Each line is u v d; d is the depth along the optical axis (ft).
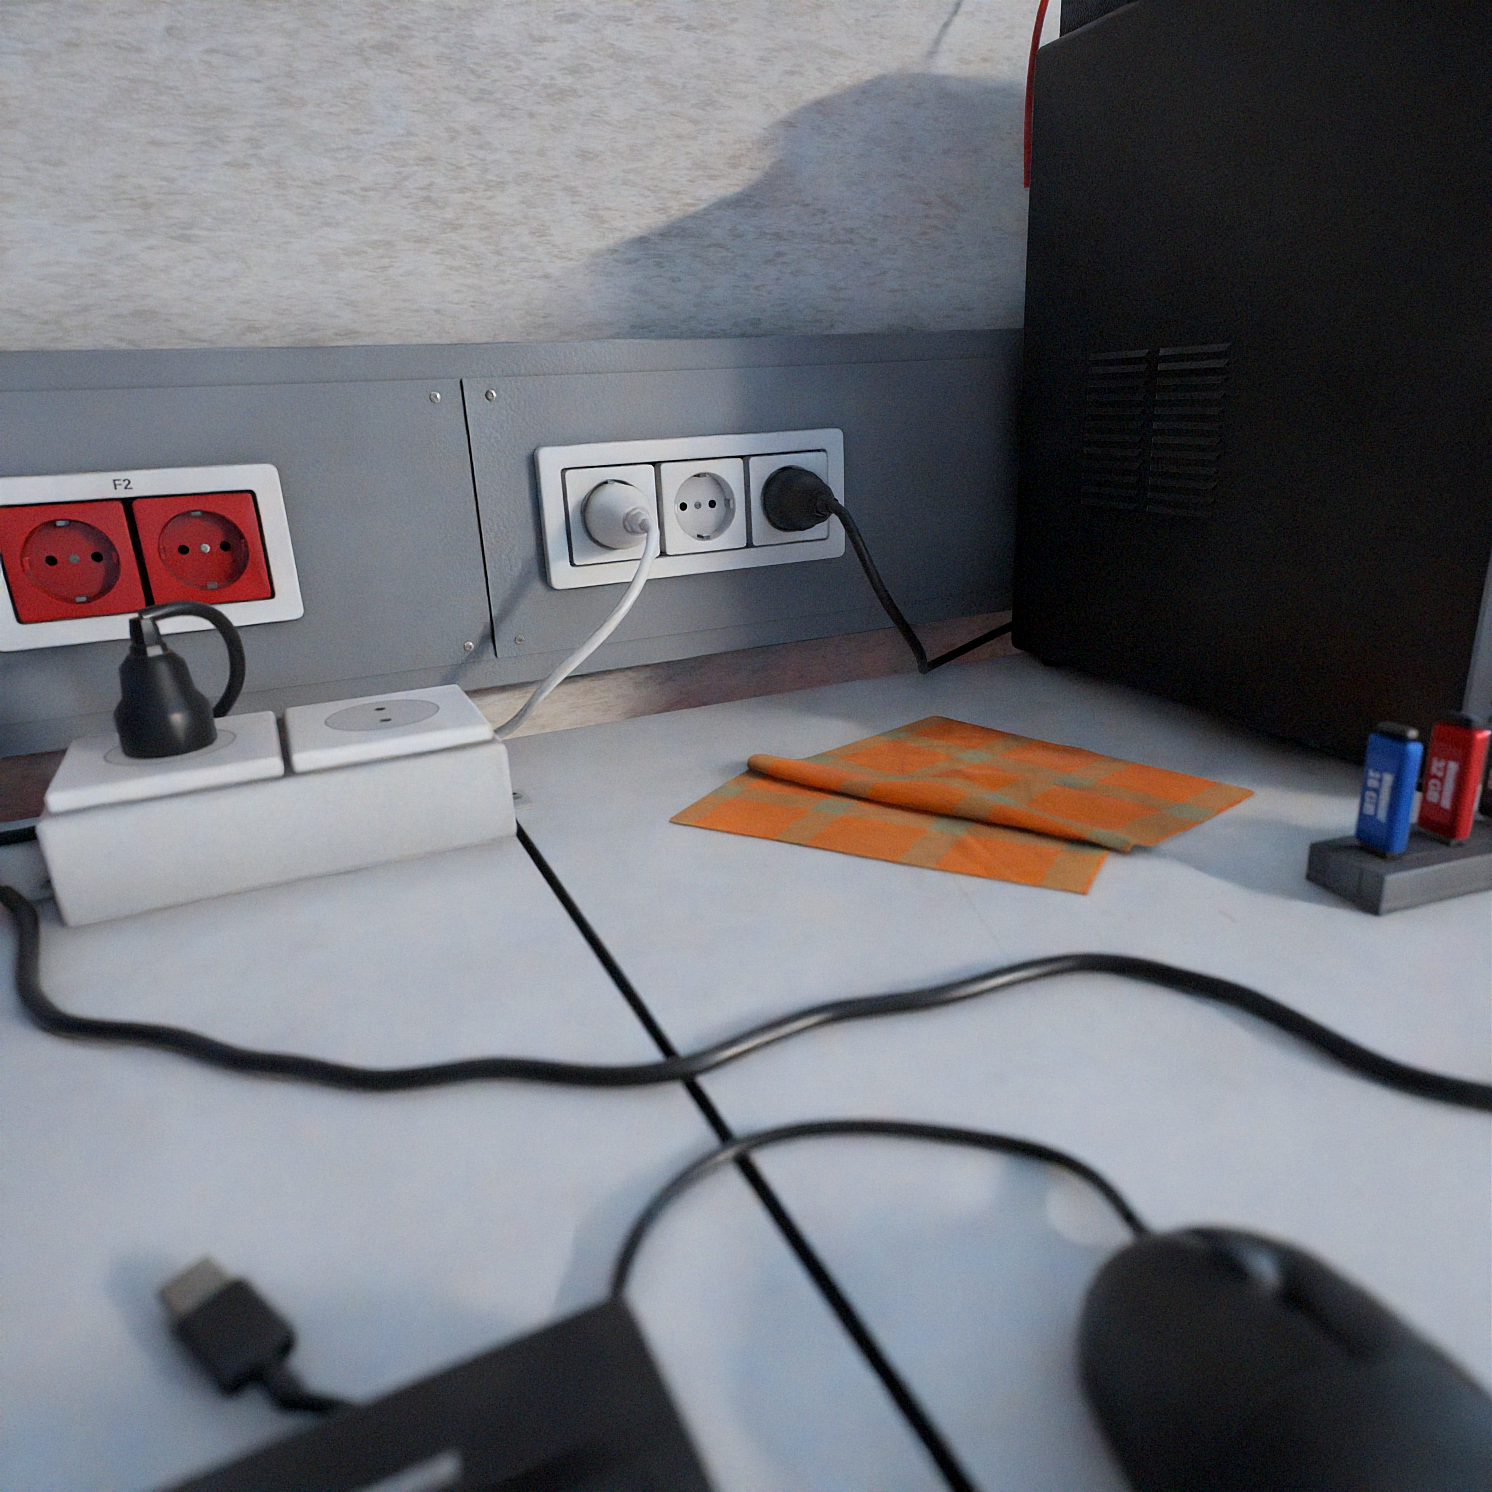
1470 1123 0.933
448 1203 0.892
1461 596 1.481
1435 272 1.447
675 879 1.460
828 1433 0.684
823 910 1.355
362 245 1.985
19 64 1.727
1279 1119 0.946
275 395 1.792
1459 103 1.390
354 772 1.495
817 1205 0.870
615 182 2.135
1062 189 2.087
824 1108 0.985
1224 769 1.766
